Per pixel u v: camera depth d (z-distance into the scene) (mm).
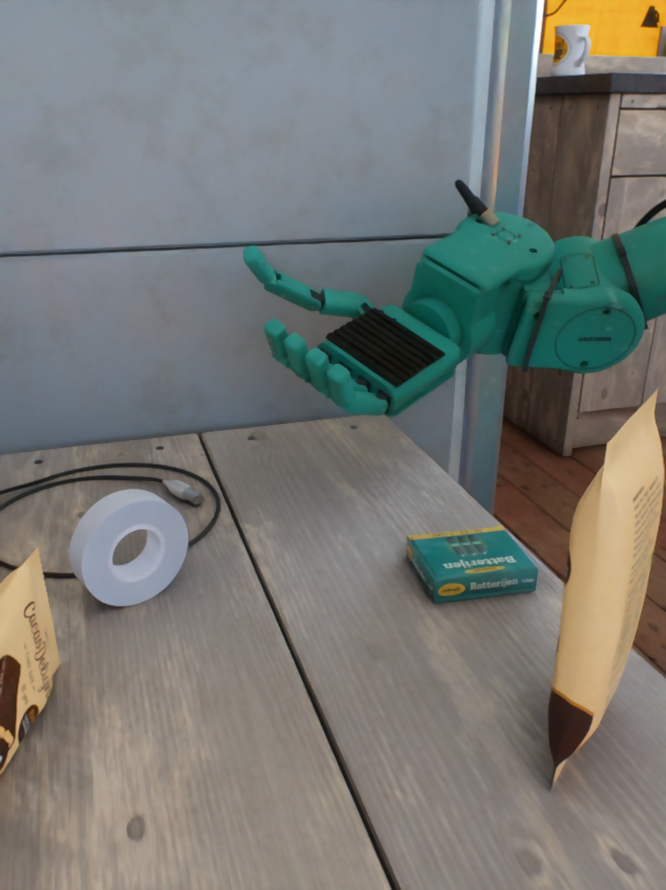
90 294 732
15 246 697
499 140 793
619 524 311
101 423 781
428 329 619
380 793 367
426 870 330
